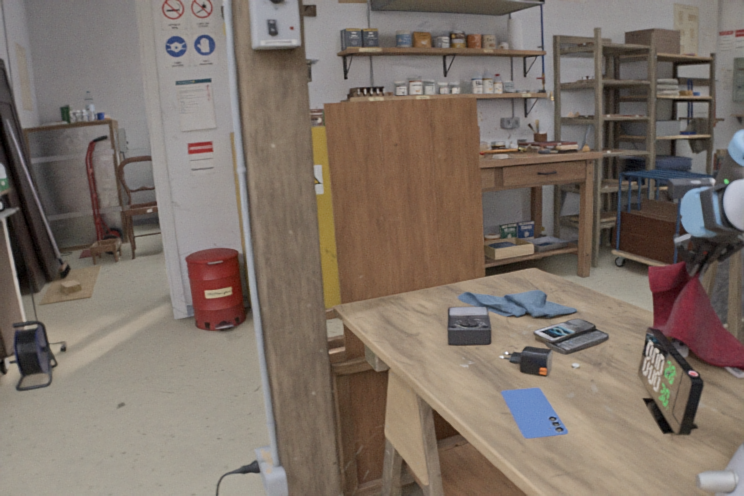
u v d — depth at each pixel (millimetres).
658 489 628
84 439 2044
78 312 3554
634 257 3678
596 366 963
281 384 1242
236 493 1722
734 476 558
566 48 3891
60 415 2228
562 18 3955
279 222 1162
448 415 854
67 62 5976
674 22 4400
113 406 2302
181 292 3329
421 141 1571
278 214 1157
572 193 4328
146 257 4990
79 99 6118
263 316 1216
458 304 1327
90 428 2125
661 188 4109
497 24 3761
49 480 1784
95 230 5526
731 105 4647
